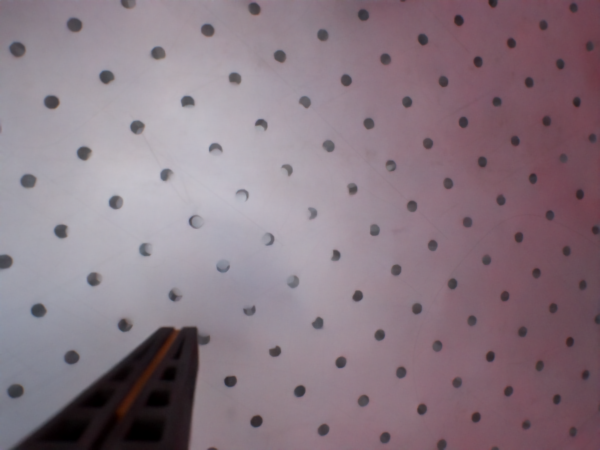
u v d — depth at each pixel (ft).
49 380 0.518
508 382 0.692
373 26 0.618
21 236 0.507
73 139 0.519
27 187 0.517
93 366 0.530
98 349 0.531
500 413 0.689
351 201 0.615
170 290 0.552
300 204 0.595
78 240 0.523
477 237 0.671
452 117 0.655
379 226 0.627
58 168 0.516
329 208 0.606
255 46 0.574
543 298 0.707
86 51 0.521
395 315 0.637
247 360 0.580
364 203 0.620
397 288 0.637
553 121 0.704
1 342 0.504
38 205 0.511
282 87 0.585
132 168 0.537
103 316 0.532
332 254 0.650
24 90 0.505
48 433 0.194
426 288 0.649
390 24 0.625
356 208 0.617
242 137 0.572
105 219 0.530
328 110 0.603
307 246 0.599
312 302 0.603
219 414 0.572
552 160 0.705
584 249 0.727
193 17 0.553
